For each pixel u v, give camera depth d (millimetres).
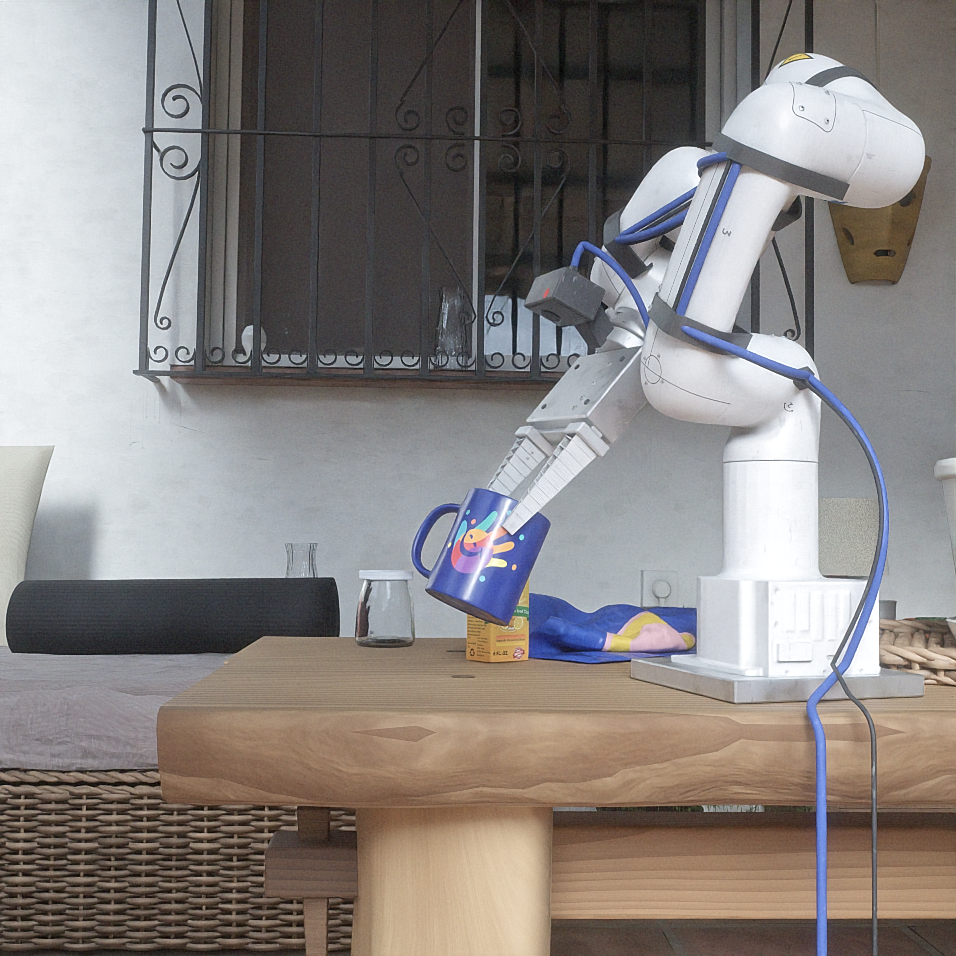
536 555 1085
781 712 898
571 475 1059
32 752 1878
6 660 2169
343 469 2868
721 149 914
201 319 2729
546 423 1143
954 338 2948
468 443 2884
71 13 2897
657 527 2892
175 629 2276
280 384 2838
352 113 3089
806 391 1018
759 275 2789
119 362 2858
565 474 1058
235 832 1885
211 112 3023
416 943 1018
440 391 2887
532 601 1416
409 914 1023
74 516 2835
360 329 3059
